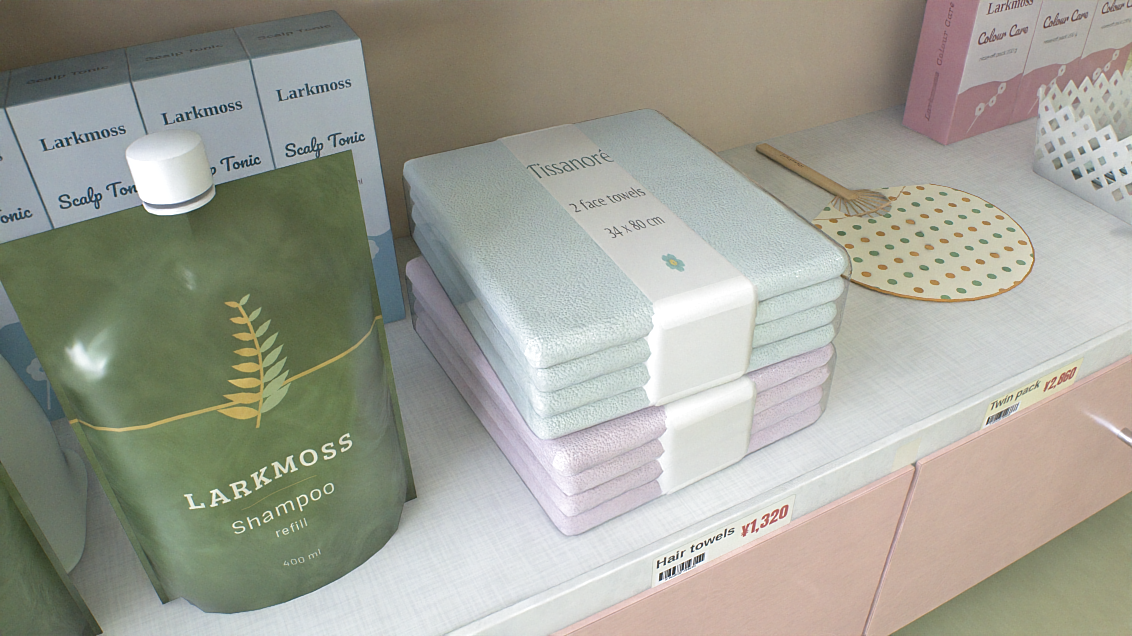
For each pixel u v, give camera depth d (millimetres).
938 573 590
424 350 541
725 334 394
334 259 345
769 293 395
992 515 581
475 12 583
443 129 619
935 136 760
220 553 364
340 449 371
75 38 478
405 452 424
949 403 492
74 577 407
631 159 486
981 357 524
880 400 496
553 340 359
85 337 307
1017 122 793
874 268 599
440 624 385
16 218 426
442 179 472
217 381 325
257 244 321
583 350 365
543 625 400
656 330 376
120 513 357
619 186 460
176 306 308
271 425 347
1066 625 686
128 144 432
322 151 481
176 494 343
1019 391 506
